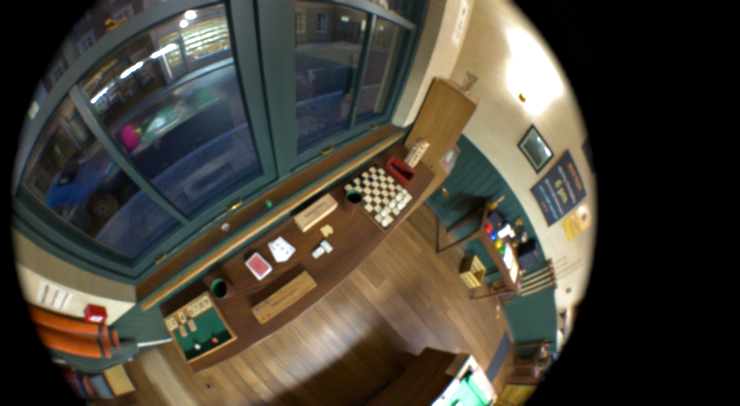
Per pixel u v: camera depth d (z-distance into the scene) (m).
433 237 1.626
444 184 1.482
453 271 1.407
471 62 0.517
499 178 0.830
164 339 0.916
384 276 1.446
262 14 0.176
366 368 1.009
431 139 0.898
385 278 1.436
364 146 0.812
